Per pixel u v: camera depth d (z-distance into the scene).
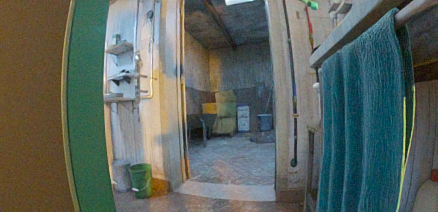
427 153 0.229
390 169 0.121
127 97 1.647
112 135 1.934
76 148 0.111
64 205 0.086
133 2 1.803
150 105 1.694
